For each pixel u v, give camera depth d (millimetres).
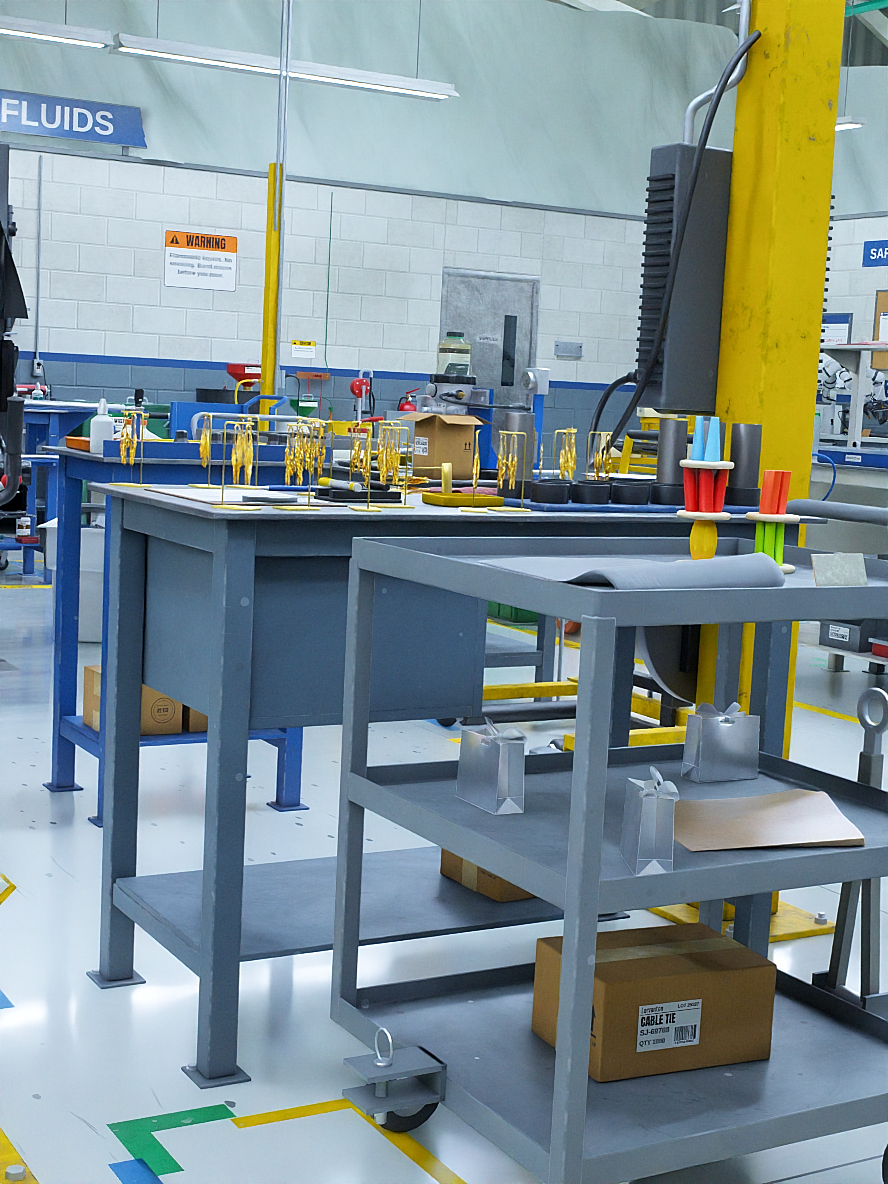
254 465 4226
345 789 2471
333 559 2735
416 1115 2539
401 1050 2267
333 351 13137
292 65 11400
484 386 13863
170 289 12428
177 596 2901
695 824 2344
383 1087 2216
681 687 3692
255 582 2673
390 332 13360
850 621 6647
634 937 2497
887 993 2586
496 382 13914
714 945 2478
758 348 3479
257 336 12811
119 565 3004
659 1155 2068
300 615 2719
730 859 2206
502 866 2102
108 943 3084
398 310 13371
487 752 2412
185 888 3017
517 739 2407
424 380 13563
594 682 1930
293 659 2722
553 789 2549
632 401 3567
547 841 2249
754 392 3492
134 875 3091
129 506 2964
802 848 2279
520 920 2940
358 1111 2604
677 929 2546
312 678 2743
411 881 3130
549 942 2455
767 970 2405
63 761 4510
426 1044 2419
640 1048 2331
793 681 3613
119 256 12209
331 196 12952
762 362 3470
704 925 2572
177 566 2899
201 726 4362
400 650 2818
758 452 3140
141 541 3017
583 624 1940
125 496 2862
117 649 3021
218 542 2605
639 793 2195
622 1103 2250
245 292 12719
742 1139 2133
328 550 2679
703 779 2647
